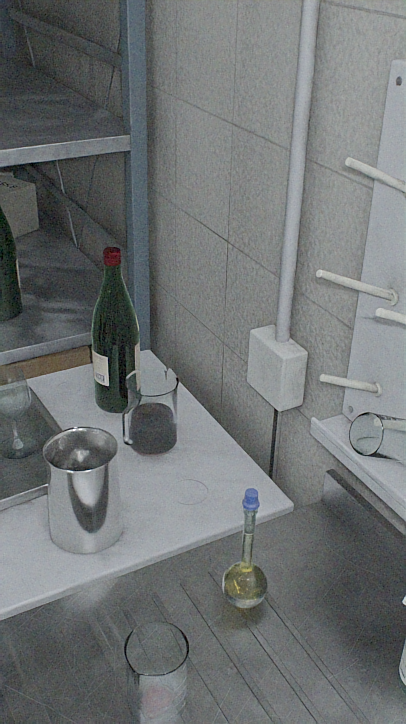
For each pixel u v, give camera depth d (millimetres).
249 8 1117
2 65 1998
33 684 927
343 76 971
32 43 2018
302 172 1064
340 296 1083
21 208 2034
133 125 1452
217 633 994
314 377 1190
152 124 1492
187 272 1506
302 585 1068
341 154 1009
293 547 1130
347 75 964
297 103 1017
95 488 1093
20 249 1987
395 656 972
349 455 1020
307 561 1107
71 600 1037
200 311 1495
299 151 1047
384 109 919
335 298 1094
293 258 1129
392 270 940
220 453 1361
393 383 988
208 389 1545
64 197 1975
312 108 1041
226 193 1300
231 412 1476
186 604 1036
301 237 1134
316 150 1054
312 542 1140
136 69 1404
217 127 1276
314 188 1078
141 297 1643
